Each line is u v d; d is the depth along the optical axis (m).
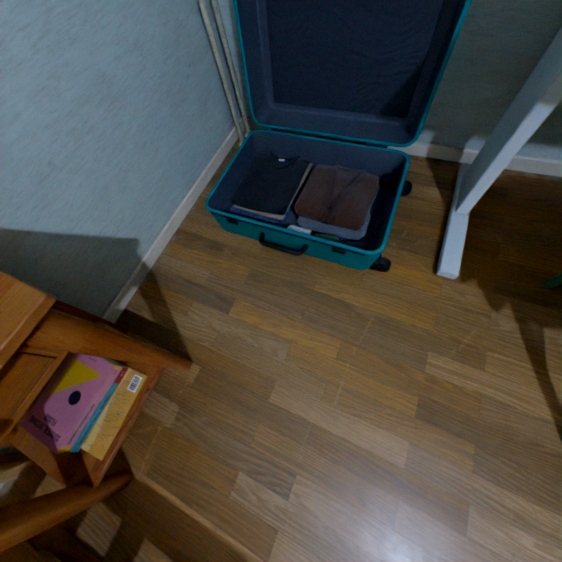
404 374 0.773
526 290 0.823
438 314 0.831
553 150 0.925
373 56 0.855
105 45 0.700
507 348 0.763
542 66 0.629
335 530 0.650
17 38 0.555
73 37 0.636
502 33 0.739
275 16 0.880
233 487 0.717
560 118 0.845
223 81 1.054
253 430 0.769
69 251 0.773
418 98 0.897
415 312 0.844
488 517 0.622
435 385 0.749
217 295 0.977
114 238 0.894
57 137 0.664
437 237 0.945
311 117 1.073
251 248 1.043
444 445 0.689
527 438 0.672
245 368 0.849
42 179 0.662
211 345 0.898
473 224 0.946
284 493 0.695
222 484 0.724
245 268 1.008
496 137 0.770
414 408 0.733
